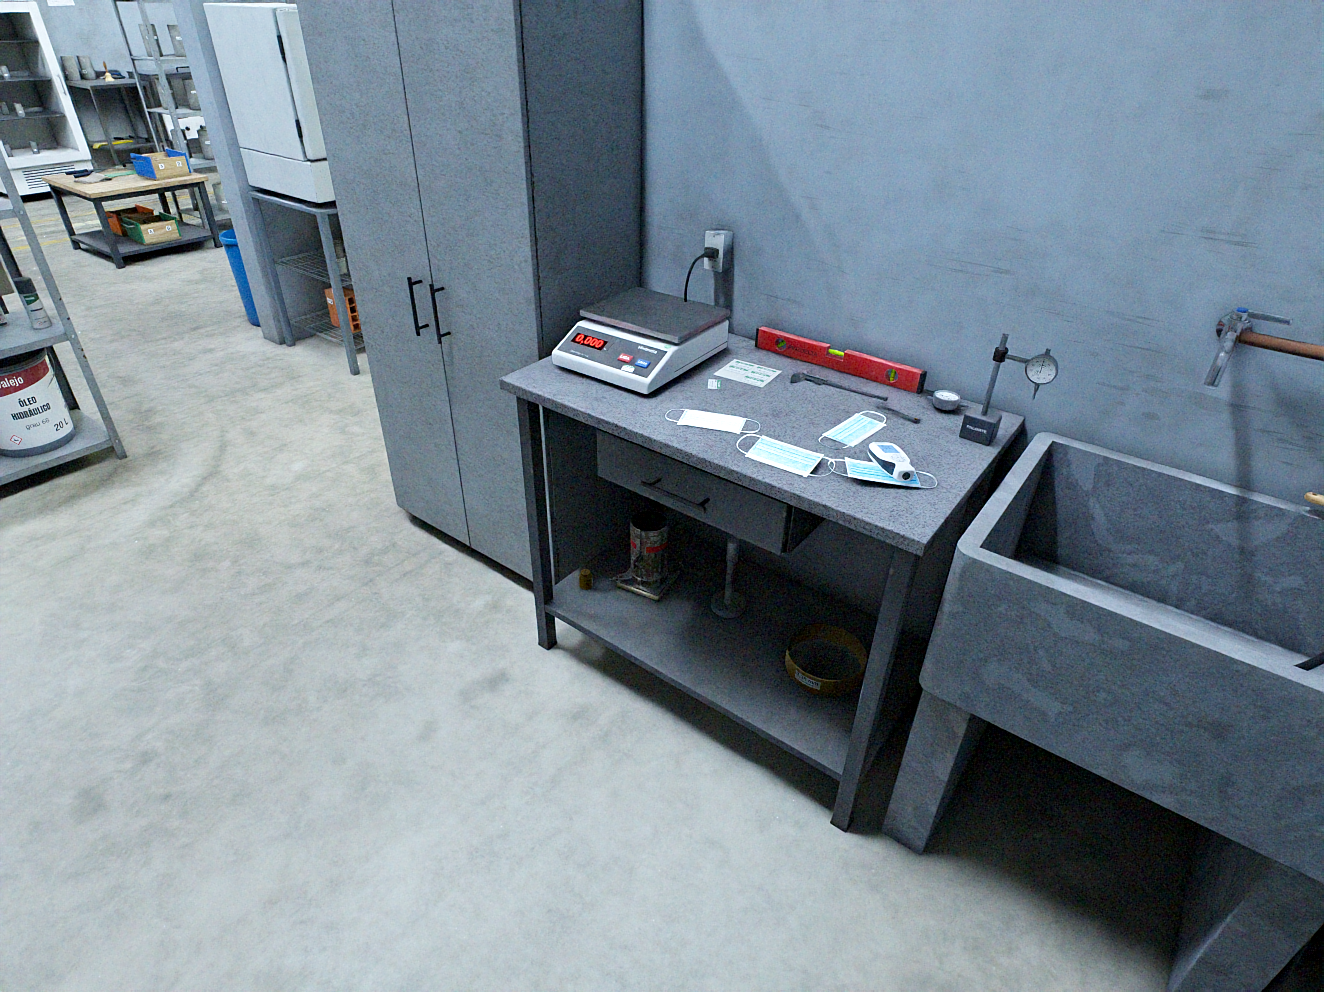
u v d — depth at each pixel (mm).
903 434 1638
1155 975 1569
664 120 1954
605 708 2126
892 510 1395
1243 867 1400
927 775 1655
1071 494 1697
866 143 1678
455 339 2173
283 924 1622
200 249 5676
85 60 7057
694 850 1780
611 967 1563
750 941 1611
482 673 2226
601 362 1803
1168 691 1209
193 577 2558
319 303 4303
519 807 1864
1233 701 1154
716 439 1604
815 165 1767
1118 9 1326
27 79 6472
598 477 2390
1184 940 1564
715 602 2205
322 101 2078
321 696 2142
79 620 2377
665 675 1997
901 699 1938
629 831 1817
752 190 1889
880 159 1674
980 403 1771
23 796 1862
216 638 2323
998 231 1593
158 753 1974
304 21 1983
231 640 2318
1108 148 1419
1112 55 1358
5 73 6410
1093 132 1423
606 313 1887
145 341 4217
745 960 1579
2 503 2896
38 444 2986
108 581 2533
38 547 2677
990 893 1707
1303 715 1103
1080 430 1663
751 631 2134
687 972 1558
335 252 3732
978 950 1604
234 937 1597
